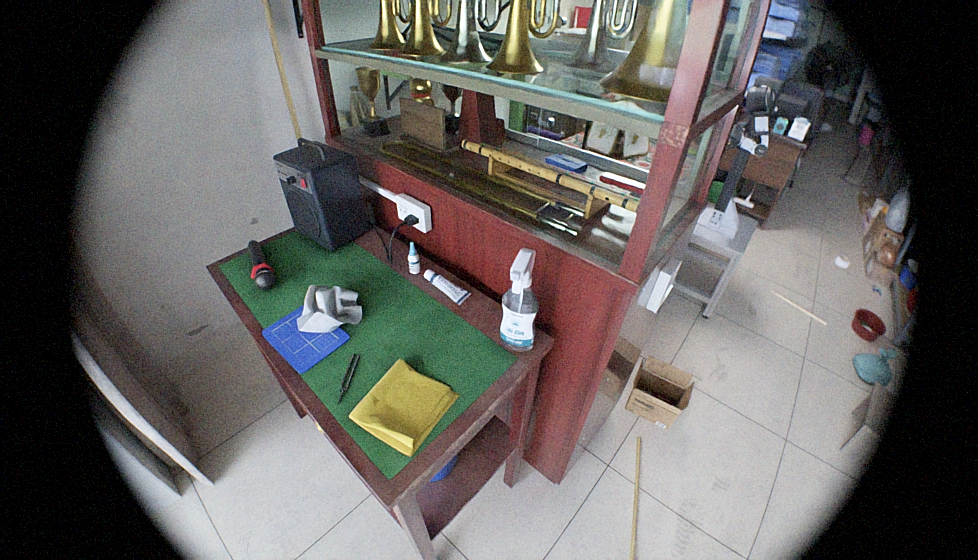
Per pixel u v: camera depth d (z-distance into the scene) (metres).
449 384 0.752
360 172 1.200
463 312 0.912
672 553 1.149
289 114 1.546
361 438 0.654
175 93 1.179
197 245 1.473
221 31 1.202
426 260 1.072
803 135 2.376
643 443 1.478
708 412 1.588
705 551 1.145
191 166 1.332
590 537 1.201
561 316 0.863
